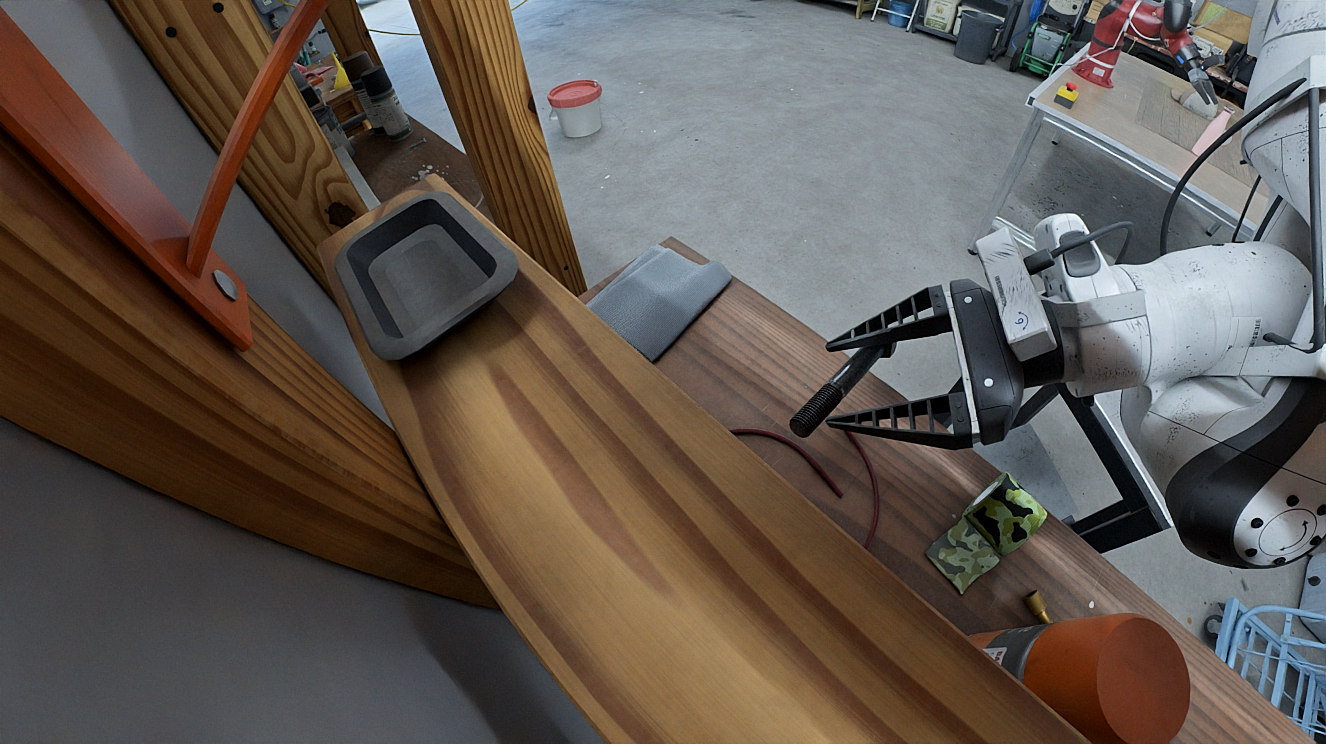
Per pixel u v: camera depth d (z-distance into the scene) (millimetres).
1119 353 216
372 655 115
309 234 368
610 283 545
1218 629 804
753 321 503
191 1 189
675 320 489
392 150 852
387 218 247
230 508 89
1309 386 123
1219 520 157
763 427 430
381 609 141
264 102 67
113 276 51
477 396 195
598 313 517
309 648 91
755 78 2962
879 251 1838
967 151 2331
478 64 386
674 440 178
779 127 2493
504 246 219
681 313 492
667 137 2476
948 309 331
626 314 503
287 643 85
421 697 120
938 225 1930
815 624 136
